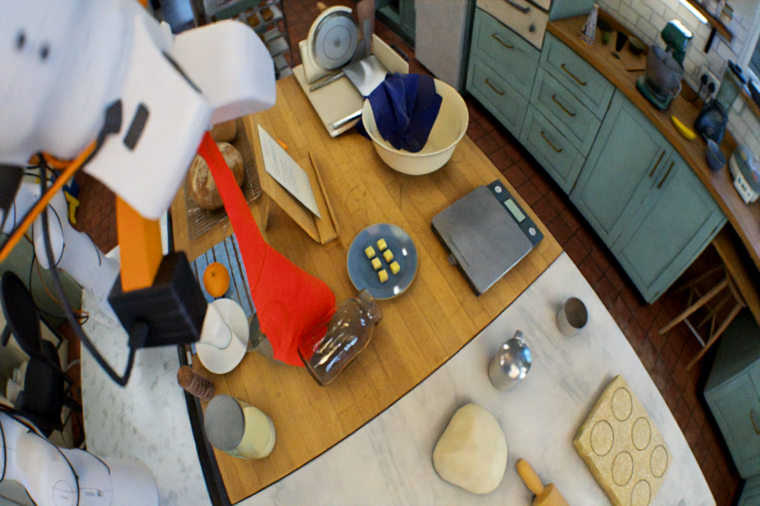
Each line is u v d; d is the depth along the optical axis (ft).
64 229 1.434
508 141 7.431
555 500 1.419
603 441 1.609
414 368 2.047
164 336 0.564
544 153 6.298
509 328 2.163
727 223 3.305
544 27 4.904
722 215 2.906
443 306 2.261
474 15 6.598
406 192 2.772
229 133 2.969
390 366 2.056
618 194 4.870
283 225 2.619
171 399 1.919
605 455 1.564
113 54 0.305
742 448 2.637
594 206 5.520
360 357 2.086
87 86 0.275
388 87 2.815
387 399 1.948
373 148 3.045
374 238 2.509
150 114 0.395
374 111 2.800
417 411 1.908
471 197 2.613
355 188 2.802
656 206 4.146
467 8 6.508
